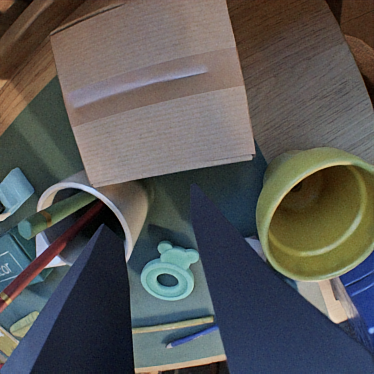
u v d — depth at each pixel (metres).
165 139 0.129
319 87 0.198
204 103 0.119
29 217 0.098
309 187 0.226
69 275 0.055
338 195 0.196
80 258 0.060
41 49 0.209
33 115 0.238
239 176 0.240
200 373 1.708
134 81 0.118
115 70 0.117
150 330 0.340
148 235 0.279
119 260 0.070
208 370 1.673
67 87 0.122
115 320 0.058
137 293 0.320
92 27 0.108
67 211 0.127
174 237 0.276
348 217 0.180
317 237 0.196
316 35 0.180
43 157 0.256
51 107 0.233
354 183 0.167
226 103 0.118
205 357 0.373
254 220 0.256
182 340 0.346
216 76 0.113
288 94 0.205
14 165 0.266
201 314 0.324
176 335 0.352
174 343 0.352
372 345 0.141
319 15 0.171
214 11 0.101
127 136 0.130
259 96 0.209
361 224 0.166
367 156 0.215
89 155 0.137
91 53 0.114
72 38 0.111
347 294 0.192
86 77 0.119
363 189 0.160
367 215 0.161
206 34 0.106
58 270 0.326
